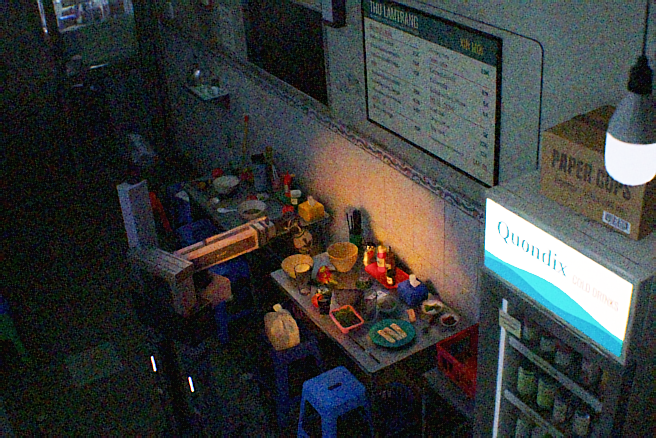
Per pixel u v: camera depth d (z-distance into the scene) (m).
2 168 6.396
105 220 6.265
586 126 2.212
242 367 4.621
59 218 6.347
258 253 5.691
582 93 2.726
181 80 6.540
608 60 2.570
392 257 4.084
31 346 4.894
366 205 4.387
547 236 2.155
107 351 4.815
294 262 4.278
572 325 2.170
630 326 1.965
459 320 3.795
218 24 5.467
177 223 5.803
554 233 2.126
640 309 1.950
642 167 1.345
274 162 5.137
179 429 3.945
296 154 4.986
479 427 2.783
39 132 6.452
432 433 4.055
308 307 3.973
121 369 4.659
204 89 5.635
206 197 5.057
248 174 5.139
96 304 5.263
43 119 6.427
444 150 3.557
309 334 4.142
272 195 5.019
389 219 4.211
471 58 3.189
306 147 4.830
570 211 2.205
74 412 4.345
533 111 2.982
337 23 3.942
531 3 2.805
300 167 4.993
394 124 3.857
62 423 4.268
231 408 4.118
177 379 3.839
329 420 3.672
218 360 4.688
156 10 6.526
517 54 2.960
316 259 4.348
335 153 4.521
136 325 5.035
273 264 5.554
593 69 2.644
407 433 4.069
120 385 4.534
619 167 1.364
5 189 6.479
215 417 3.737
